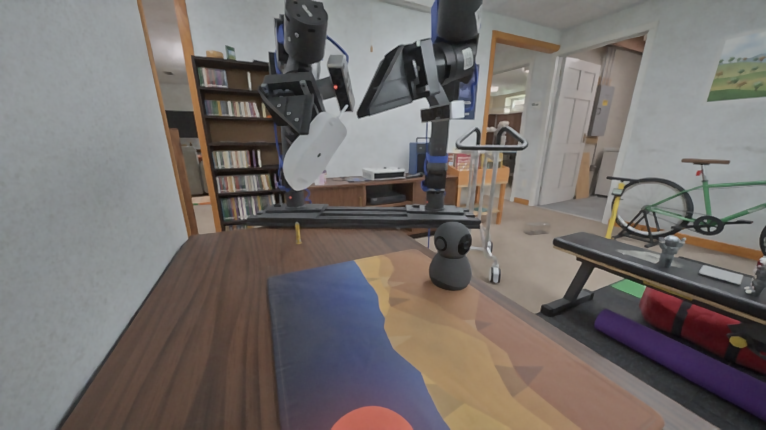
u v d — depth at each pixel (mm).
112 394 293
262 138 2246
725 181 2337
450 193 2689
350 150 2618
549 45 3341
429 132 2944
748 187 2231
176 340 372
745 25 2153
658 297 1362
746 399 952
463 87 2979
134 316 456
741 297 928
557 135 3839
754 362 1105
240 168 2066
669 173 2650
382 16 2427
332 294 478
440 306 444
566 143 4000
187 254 650
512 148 1401
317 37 384
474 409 274
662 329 1375
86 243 358
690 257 2280
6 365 234
